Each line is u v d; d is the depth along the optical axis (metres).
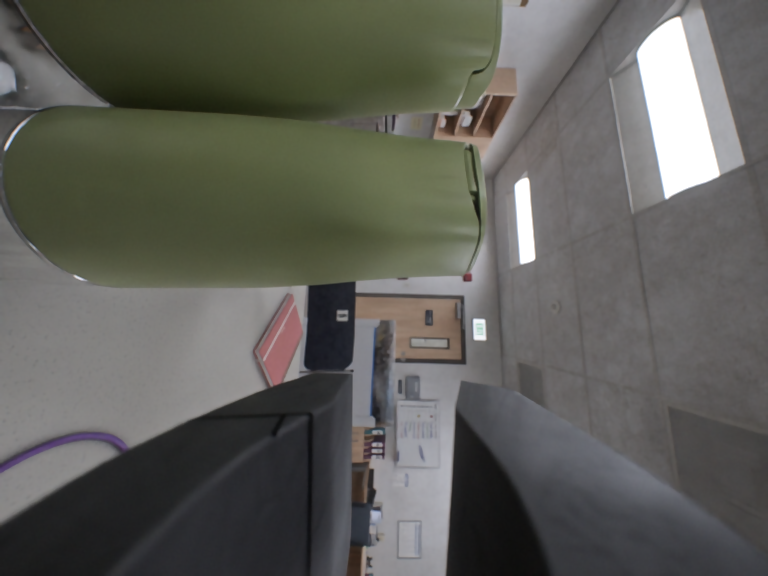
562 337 2.466
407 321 3.873
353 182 0.087
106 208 0.082
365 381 1.767
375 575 3.262
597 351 2.042
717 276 1.294
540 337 2.831
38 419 0.154
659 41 1.628
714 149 1.388
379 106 0.121
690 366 1.400
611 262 1.935
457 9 0.089
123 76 0.097
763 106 1.139
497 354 3.811
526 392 3.180
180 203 0.082
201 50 0.091
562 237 2.510
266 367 0.422
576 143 2.346
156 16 0.084
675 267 1.492
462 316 3.859
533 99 2.803
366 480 2.917
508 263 3.668
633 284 1.752
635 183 1.787
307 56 0.093
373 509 3.335
